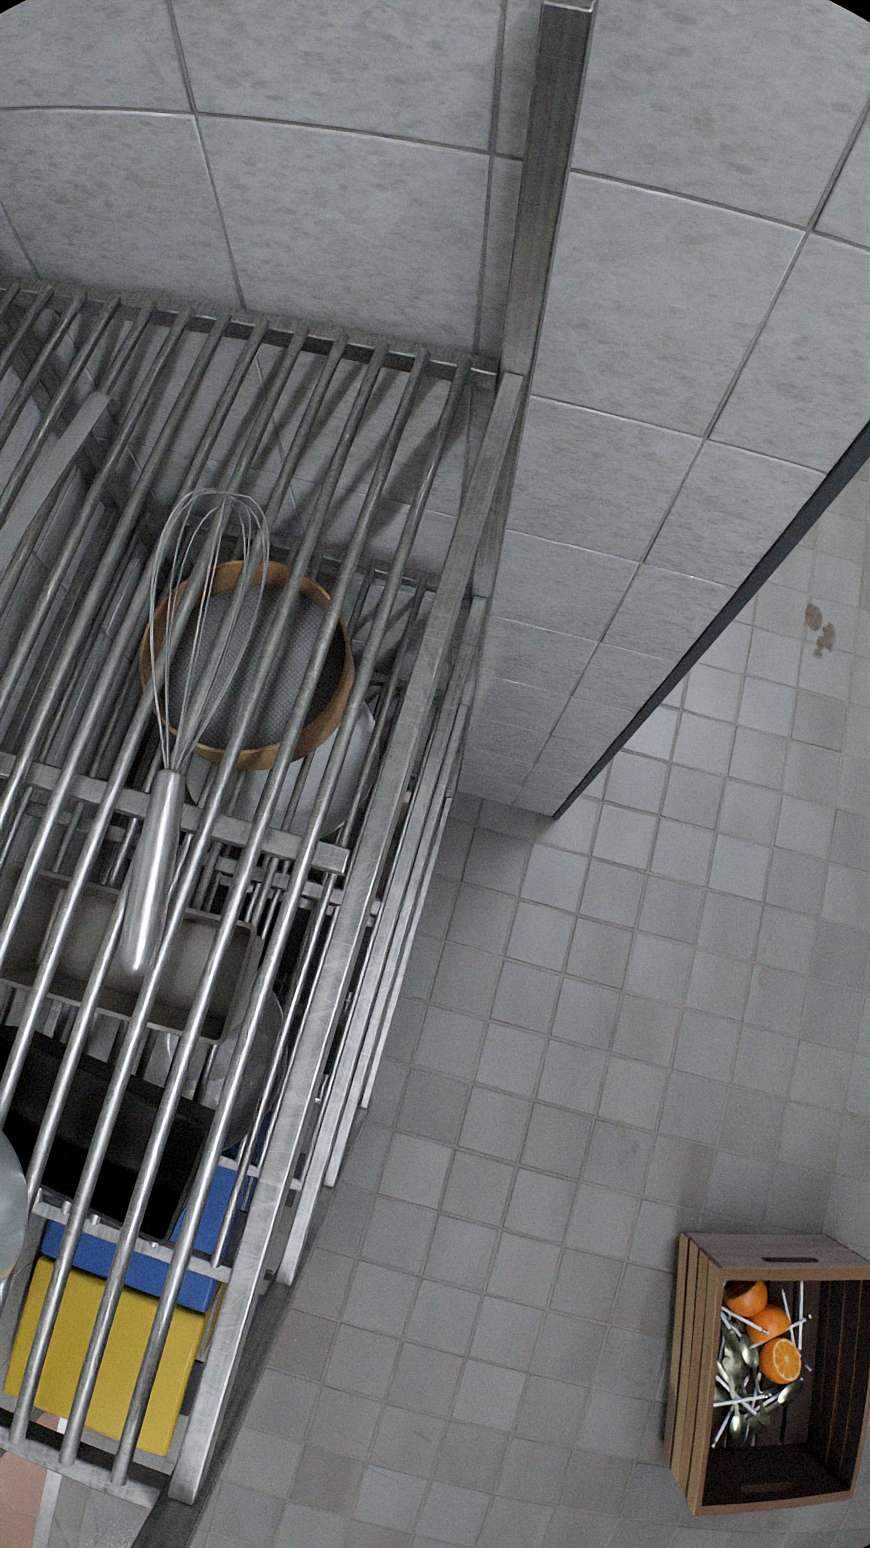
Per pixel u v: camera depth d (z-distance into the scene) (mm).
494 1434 1614
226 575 820
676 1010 1864
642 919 1921
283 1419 1619
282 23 373
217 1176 1218
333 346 543
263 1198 400
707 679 2086
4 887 683
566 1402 1633
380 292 561
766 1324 1545
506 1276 1708
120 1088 415
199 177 493
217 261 566
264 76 410
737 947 1904
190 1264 699
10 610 798
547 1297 1696
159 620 798
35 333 697
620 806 1996
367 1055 1080
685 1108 1805
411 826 798
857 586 2164
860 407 533
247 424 763
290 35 380
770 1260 1509
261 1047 1058
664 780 2012
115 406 521
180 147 471
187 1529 336
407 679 1329
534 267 446
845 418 548
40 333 695
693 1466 1375
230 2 363
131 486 944
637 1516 1556
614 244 470
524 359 521
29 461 520
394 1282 1704
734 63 337
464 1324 1680
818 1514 1538
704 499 687
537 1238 1732
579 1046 1844
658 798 2000
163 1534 325
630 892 1937
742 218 425
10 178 517
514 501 771
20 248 590
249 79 413
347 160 458
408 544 501
